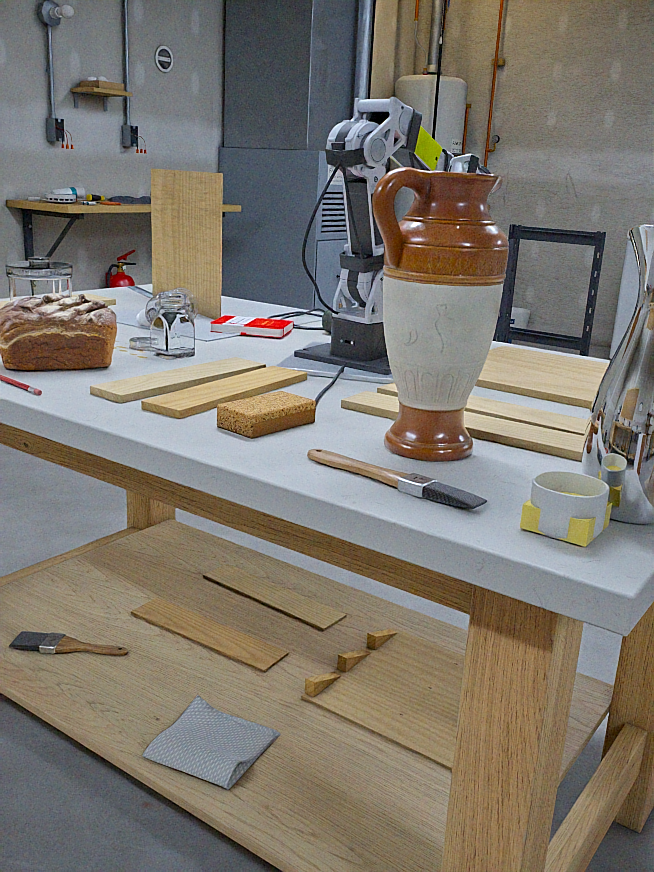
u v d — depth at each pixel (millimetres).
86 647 1557
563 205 5981
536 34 5832
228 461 894
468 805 885
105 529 2627
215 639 1613
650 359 743
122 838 1433
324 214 4825
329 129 4708
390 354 924
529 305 6290
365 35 4663
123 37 4221
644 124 5555
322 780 1263
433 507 799
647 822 1532
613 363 773
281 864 1117
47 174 4039
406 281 870
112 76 4218
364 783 1262
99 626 1648
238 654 1567
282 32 4515
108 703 1416
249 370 1268
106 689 1453
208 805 1202
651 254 726
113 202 3905
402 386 927
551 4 5731
